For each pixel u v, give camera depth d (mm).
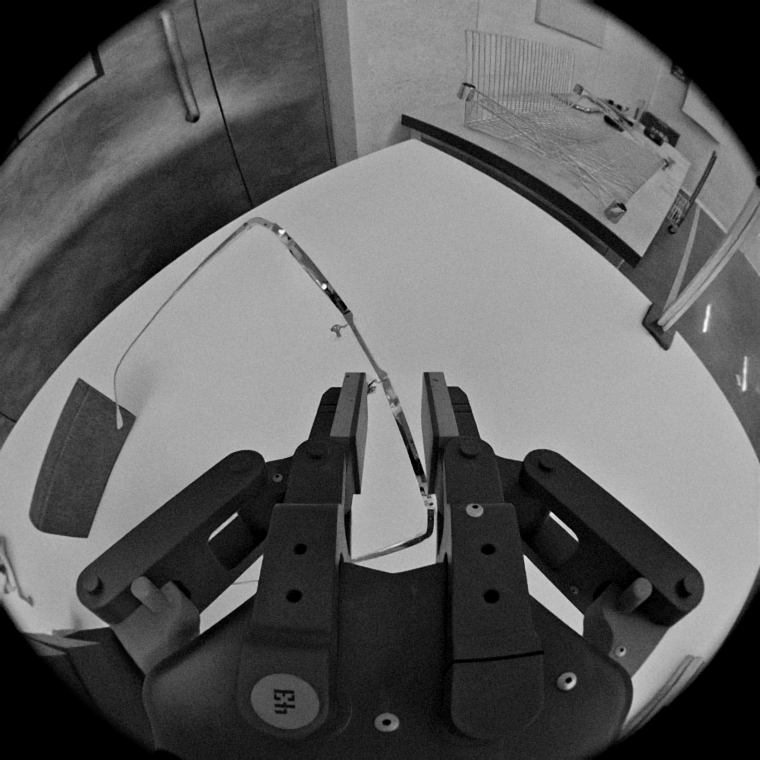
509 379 361
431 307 402
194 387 367
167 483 319
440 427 88
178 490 317
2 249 293
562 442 329
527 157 585
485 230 461
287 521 55
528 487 70
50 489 216
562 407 345
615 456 318
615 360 368
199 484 69
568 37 625
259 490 73
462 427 93
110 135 357
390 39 473
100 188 430
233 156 618
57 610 223
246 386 366
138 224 569
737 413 1055
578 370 363
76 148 313
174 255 708
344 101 609
